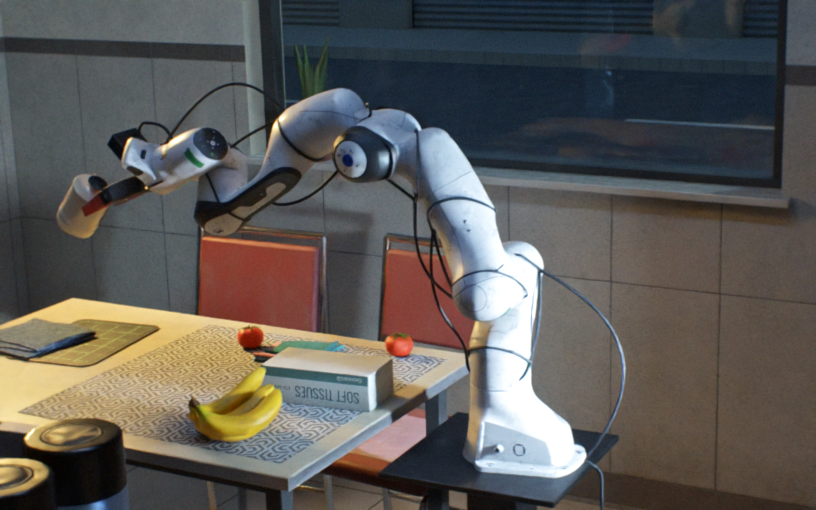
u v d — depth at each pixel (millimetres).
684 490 4062
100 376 3063
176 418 2814
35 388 3006
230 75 4464
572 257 4059
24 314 5076
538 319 2697
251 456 2619
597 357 4094
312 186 4415
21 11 4800
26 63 4841
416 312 3629
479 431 2699
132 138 2926
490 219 2646
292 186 2829
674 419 4026
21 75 4864
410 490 3236
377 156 2638
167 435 2730
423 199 2663
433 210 2654
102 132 4756
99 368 3117
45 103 4843
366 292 4412
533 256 2719
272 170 2801
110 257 4864
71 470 1815
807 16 3604
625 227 3963
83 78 4741
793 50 3639
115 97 4696
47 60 4795
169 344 3261
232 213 2874
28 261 5045
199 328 3373
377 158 2638
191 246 4690
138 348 3242
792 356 3824
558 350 4147
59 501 1825
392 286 3662
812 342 3790
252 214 2888
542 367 4185
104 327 3389
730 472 3984
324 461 2619
